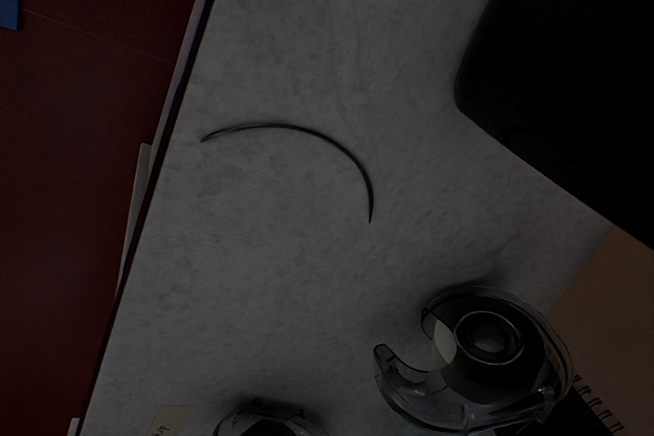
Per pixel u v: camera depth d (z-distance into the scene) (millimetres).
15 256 1120
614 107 96
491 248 231
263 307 203
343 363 255
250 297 196
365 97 152
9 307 1211
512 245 235
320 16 130
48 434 1608
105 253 1200
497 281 253
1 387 1388
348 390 277
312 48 135
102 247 1186
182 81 140
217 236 169
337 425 304
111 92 951
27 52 857
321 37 134
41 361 1373
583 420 328
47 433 1602
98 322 1347
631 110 92
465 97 145
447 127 171
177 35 923
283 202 169
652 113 88
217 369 221
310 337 229
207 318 196
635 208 91
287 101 144
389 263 212
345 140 160
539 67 116
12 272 1146
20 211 1051
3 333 1259
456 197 198
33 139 959
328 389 269
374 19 136
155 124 1025
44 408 1513
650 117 89
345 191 175
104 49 896
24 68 872
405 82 153
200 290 184
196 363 213
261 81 137
